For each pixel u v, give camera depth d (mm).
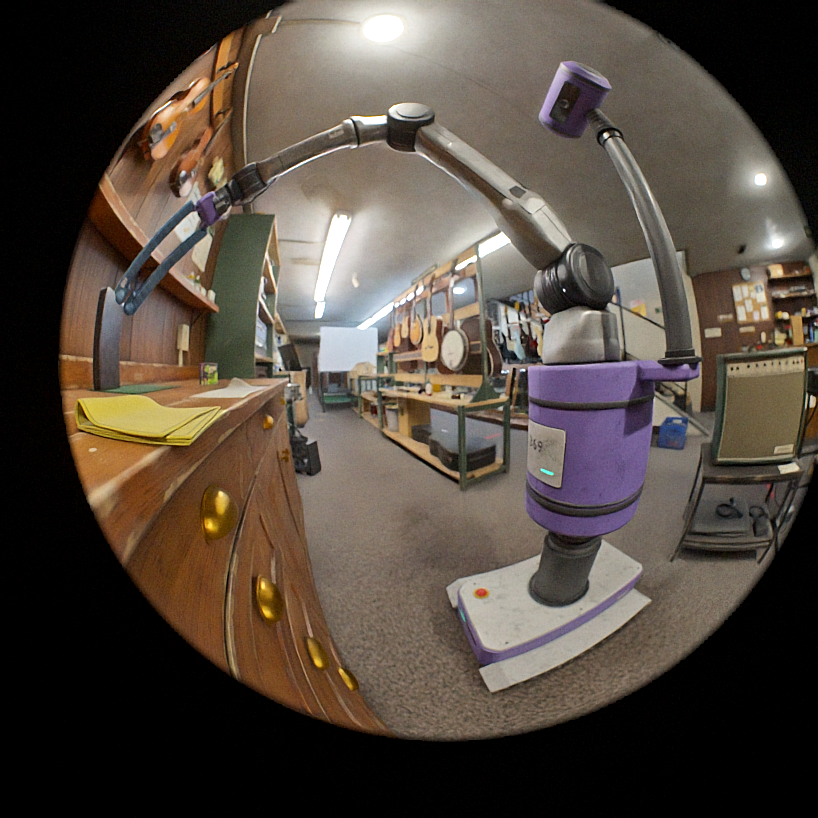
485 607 397
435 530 1103
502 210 420
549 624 285
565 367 375
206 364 519
